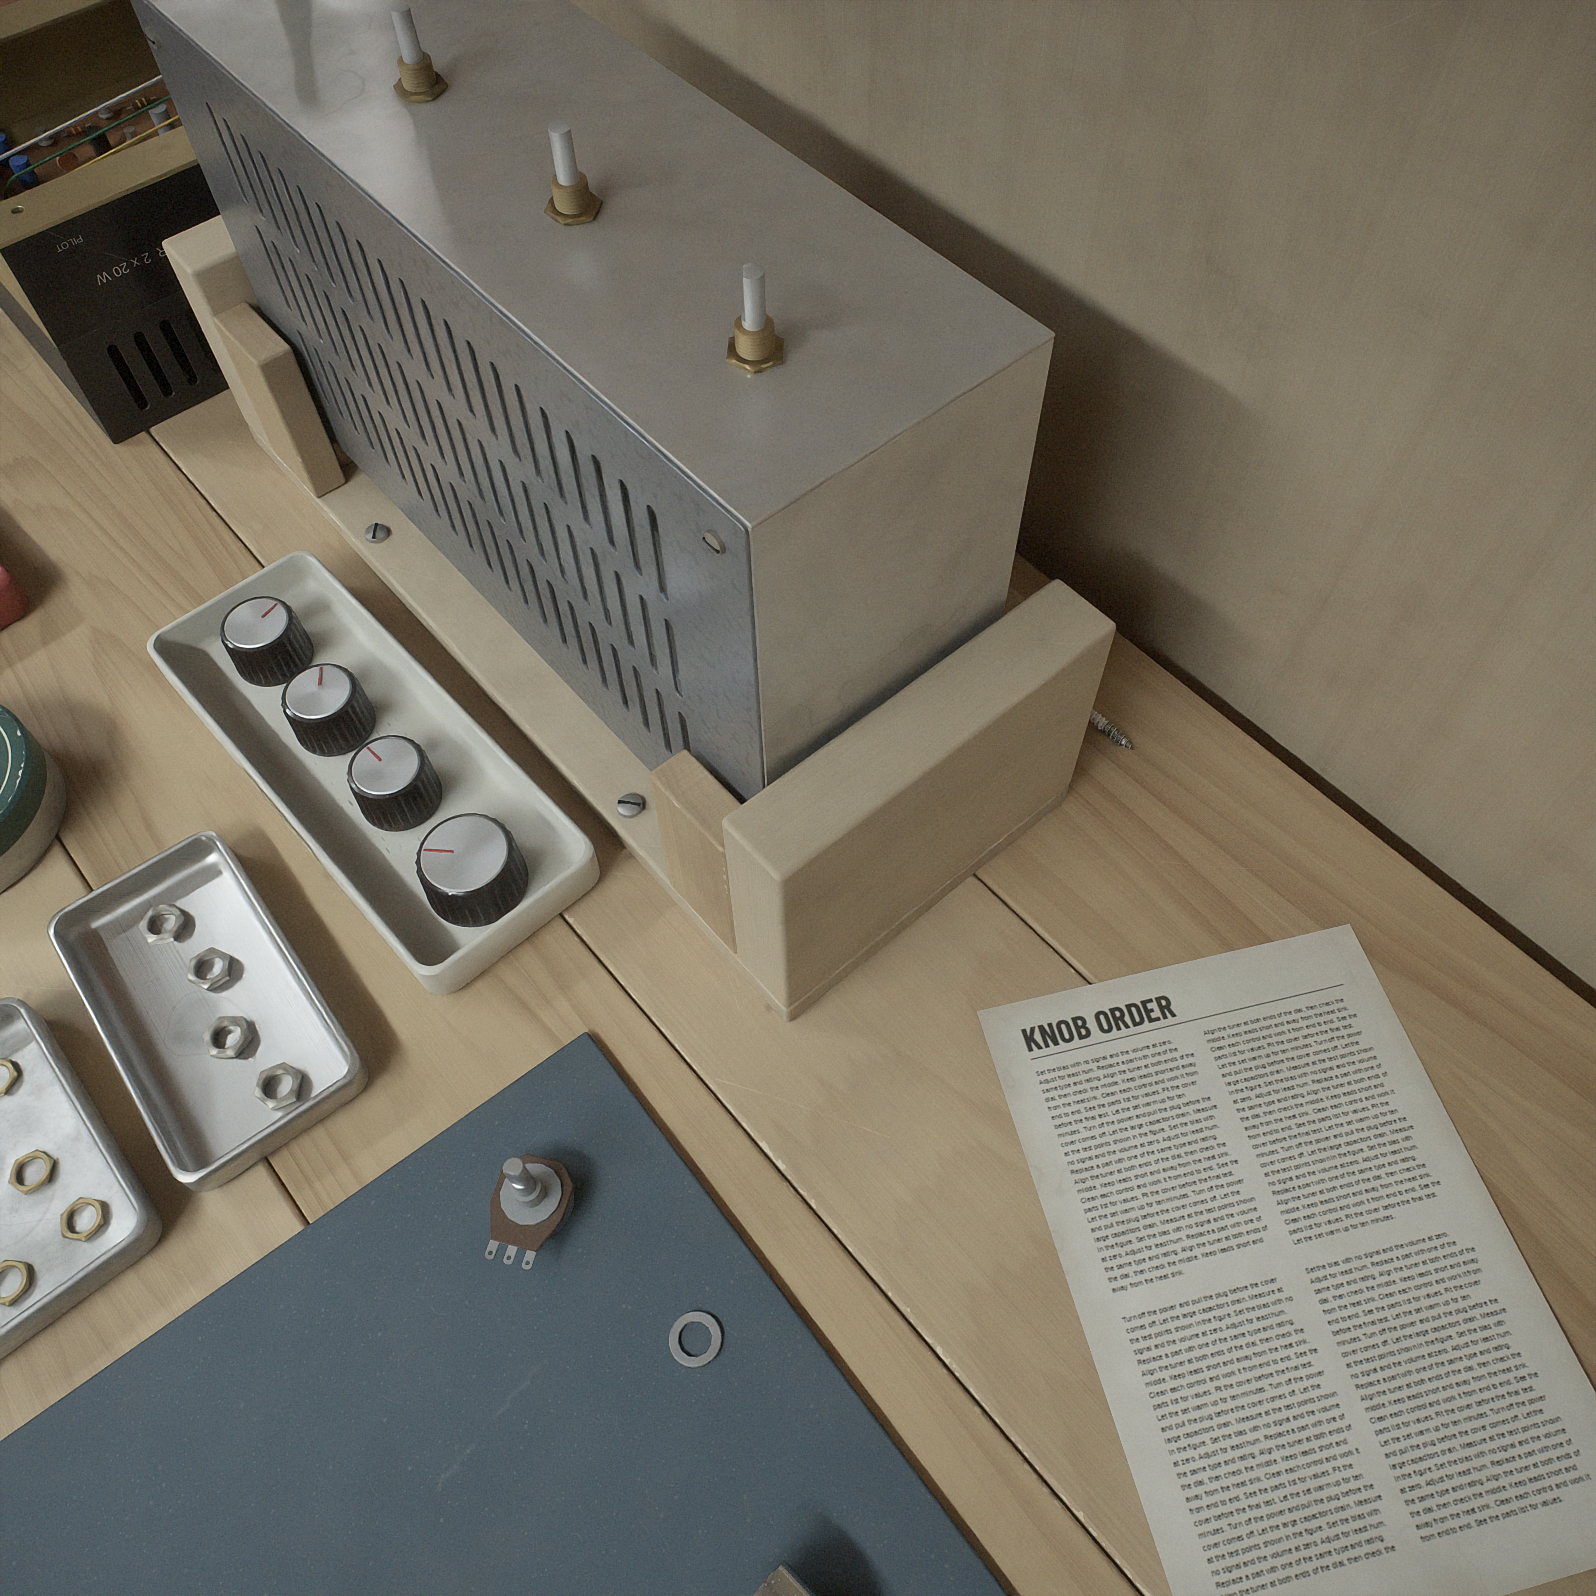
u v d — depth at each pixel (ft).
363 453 1.778
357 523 1.864
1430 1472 1.254
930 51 1.547
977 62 1.501
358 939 1.564
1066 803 1.655
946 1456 1.268
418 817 1.620
